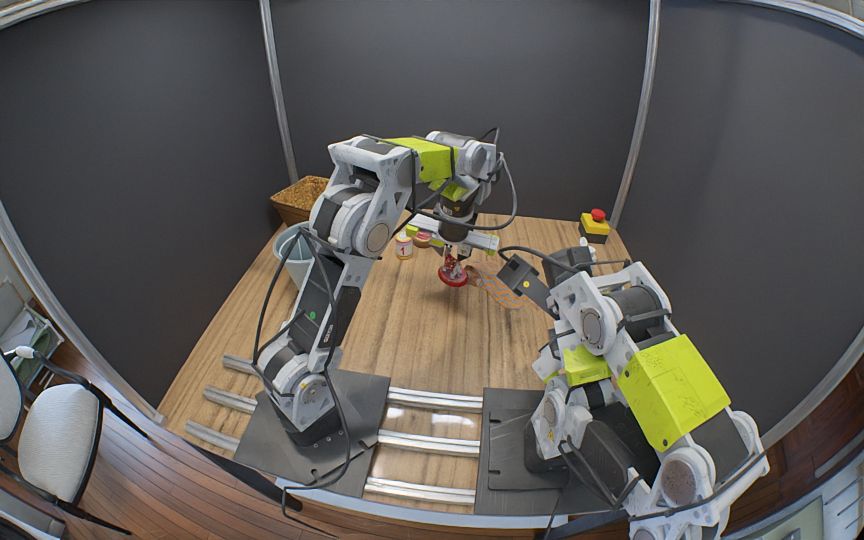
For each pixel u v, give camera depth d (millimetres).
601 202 834
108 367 376
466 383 535
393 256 816
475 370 554
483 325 631
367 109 822
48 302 277
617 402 279
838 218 120
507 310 656
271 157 863
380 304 694
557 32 597
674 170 538
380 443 454
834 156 113
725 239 376
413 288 725
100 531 749
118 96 366
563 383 319
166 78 456
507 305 664
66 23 224
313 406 386
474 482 400
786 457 600
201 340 629
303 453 418
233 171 708
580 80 652
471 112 774
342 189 350
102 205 379
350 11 664
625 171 752
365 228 327
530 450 372
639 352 199
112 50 325
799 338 183
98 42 294
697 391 159
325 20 686
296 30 710
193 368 573
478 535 912
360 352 601
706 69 365
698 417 144
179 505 969
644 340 211
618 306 231
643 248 683
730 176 354
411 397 502
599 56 601
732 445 118
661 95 550
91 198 356
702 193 442
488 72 701
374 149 349
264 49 731
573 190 836
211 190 641
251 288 752
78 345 324
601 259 756
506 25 619
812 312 165
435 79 740
